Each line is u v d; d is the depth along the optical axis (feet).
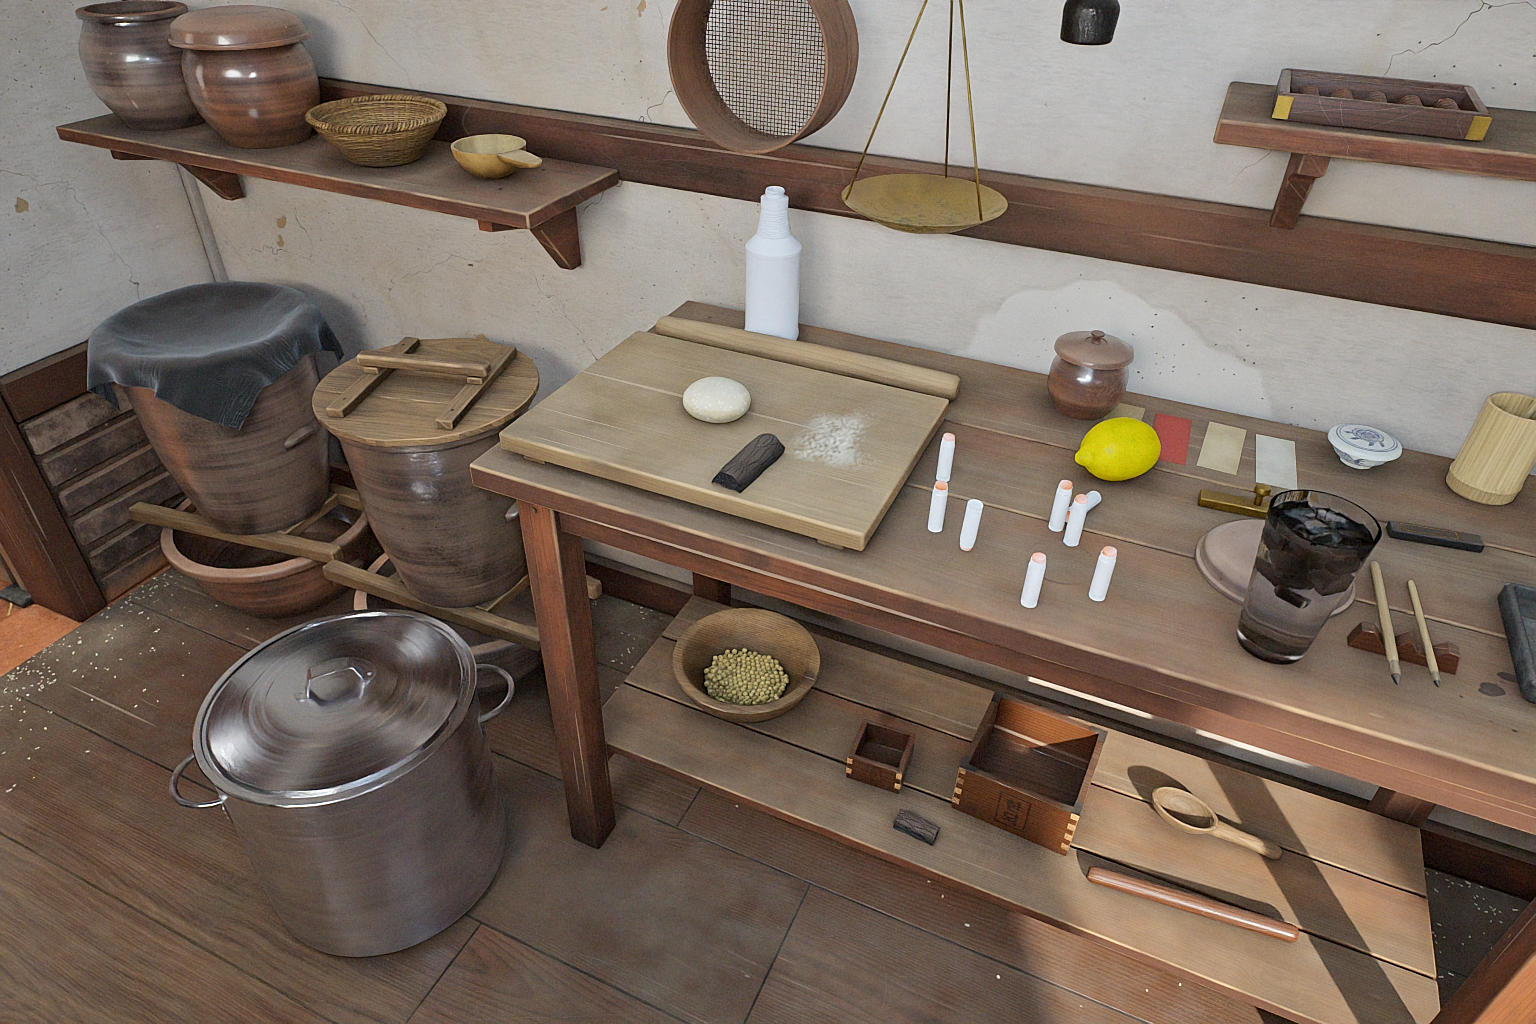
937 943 4.753
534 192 4.629
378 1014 4.430
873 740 4.902
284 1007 4.449
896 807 4.618
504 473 3.713
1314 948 4.068
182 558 6.173
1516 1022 3.159
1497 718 2.762
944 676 5.334
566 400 3.944
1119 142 3.959
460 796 4.441
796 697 4.833
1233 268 3.984
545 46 4.826
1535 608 3.118
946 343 4.761
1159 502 3.622
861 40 4.174
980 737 4.593
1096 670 3.003
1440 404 3.971
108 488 6.441
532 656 5.886
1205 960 4.018
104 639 6.401
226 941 4.704
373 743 4.112
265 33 4.819
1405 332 3.886
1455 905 4.966
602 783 4.964
